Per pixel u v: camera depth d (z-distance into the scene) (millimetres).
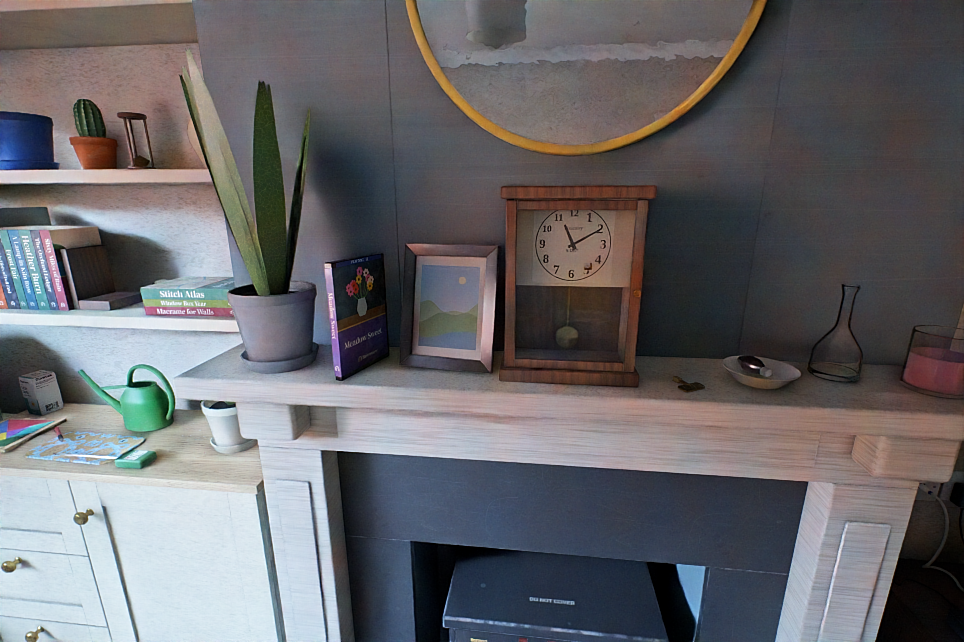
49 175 1038
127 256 1335
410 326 809
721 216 792
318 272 907
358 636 1119
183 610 1211
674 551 953
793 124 743
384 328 846
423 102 801
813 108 734
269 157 699
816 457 796
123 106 1220
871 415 651
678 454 819
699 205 792
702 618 988
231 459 1160
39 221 1288
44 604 1256
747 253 803
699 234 804
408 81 795
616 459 842
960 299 782
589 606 1023
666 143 772
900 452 711
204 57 825
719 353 855
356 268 756
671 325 852
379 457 978
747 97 741
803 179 762
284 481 937
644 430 814
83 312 1156
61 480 1132
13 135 1081
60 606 1250
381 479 992
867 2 690
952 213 750
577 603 1031
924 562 1230
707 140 764
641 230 668
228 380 765
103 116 1126
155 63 1181
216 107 846
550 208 675
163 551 1165
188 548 1152
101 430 1305
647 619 992
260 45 808
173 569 1177
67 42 1150
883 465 720
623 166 790
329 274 708
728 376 770
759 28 715
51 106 1243
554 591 1062
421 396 728
